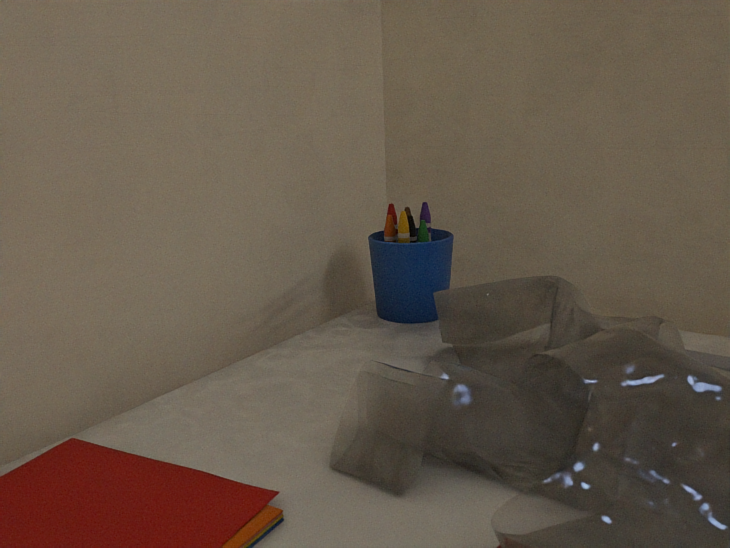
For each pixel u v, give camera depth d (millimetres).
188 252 541
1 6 397
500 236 705
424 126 728
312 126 653
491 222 708
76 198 454
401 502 335
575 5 612
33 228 430
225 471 371
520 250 696
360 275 748
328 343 572
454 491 343
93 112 457
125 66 474
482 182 704
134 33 477
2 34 400
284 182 628
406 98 733
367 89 723
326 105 668
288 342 578
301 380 495
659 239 615
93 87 455
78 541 300
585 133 633
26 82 416
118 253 486
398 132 748
